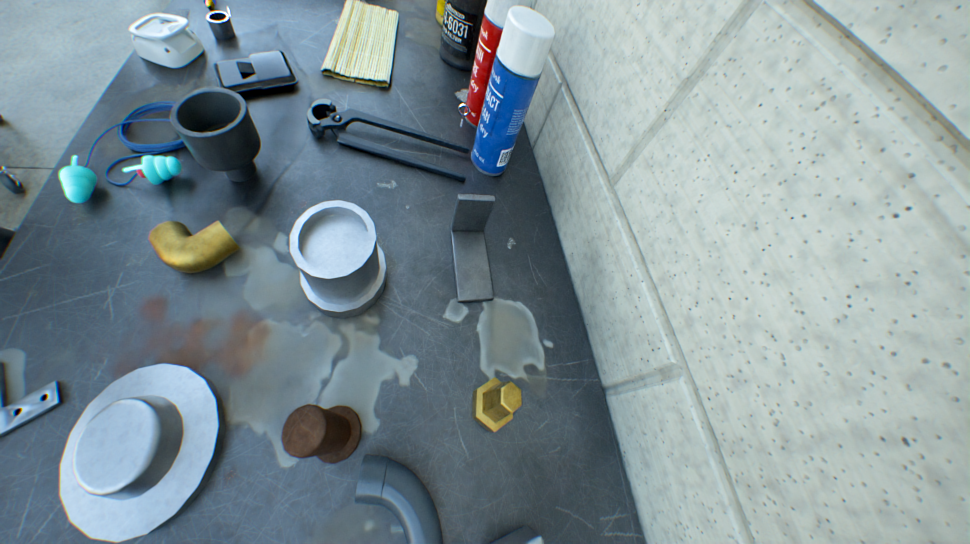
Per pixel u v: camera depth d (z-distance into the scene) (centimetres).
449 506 25.6
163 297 25.8
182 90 36.8
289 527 21.6
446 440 28.1
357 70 47.9
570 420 32.6
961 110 11.1
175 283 26.7
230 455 22.4
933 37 11.7
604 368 36.0
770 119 18.9
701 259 24.0
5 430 17.5
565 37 43.0
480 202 34.9
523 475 28.6
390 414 27.6
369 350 29.7
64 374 20.7
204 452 21.1
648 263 29.4
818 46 16.2
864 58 14.4
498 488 27.4
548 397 33.1
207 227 27.1
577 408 33.5
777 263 18.7
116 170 29.4
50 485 17.6
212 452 21.3
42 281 22.7
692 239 24.7
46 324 21.6
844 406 15.3
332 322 29.8
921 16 12.0
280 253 31.3
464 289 35.3
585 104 38.9
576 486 29.5
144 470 17.8
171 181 31.0
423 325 32.6
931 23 11.7
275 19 49.3
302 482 23.2
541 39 31.0
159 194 29.9
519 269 40.1
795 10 17.3
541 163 51.4
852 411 14.9
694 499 24.2
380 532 23.3
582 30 38.9
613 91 33.7
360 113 42.2
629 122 31.4
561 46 44.1
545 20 33.0
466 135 49.7
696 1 23.5
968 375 11.0
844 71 15.1
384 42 54.0
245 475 22.2
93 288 24.0
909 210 12.9
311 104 42.6
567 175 43.5
